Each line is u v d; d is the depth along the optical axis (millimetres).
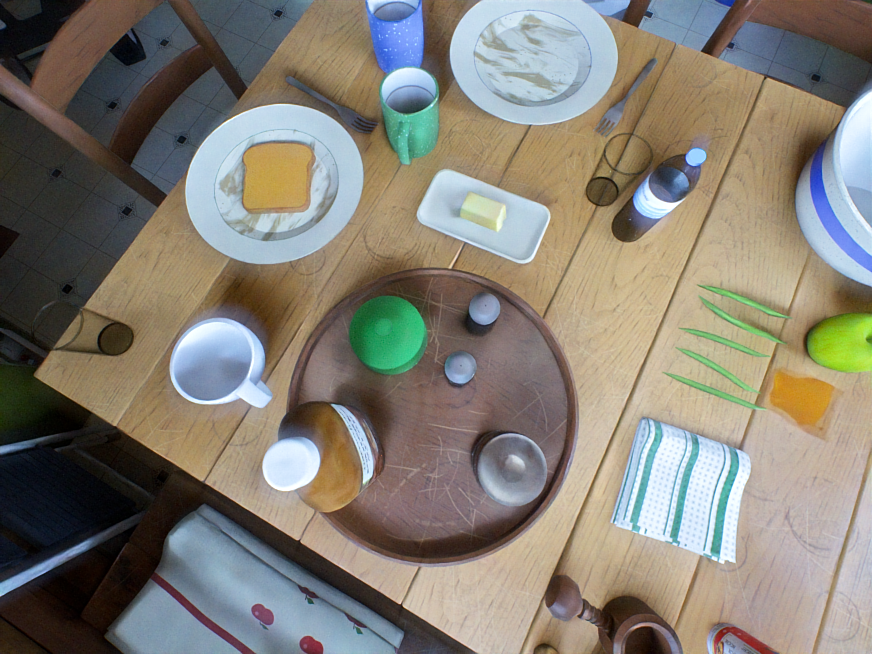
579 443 532
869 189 598
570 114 621
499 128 644
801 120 636
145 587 733
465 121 648
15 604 786
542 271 588
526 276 587
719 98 648
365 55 682
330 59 682
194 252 606
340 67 677
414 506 486
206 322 508
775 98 646
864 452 523
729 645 447
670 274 583
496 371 520
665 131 636
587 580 496
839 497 511
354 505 487
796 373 547
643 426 528
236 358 561
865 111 526
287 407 498
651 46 674
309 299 586
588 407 543
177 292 592
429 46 683
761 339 559
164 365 568
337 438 338
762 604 486
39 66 635
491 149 636
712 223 599
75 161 1516
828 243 514
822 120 635
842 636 477
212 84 1582
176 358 502
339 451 332
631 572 497
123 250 1429
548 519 512
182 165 1502
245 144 631
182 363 515
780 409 537
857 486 514
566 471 474
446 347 529
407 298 545
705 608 486
